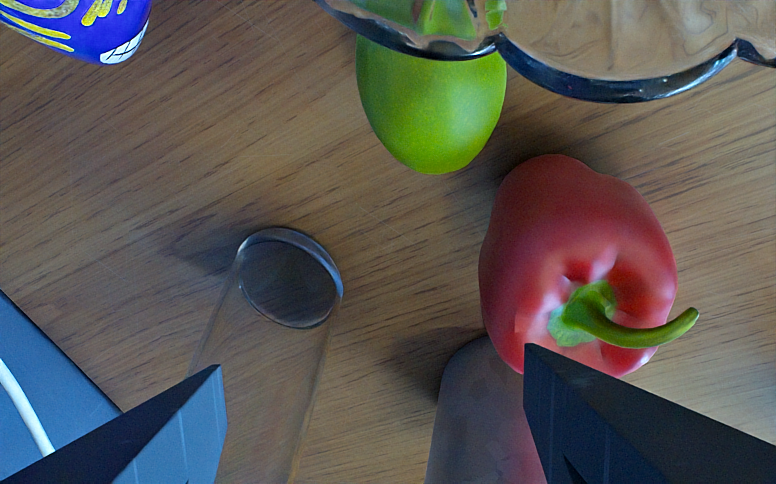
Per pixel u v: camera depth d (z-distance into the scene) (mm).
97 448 87
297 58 313
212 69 325
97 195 387
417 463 474
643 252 265
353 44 303
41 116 363
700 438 80
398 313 394
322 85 318
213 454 112
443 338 399
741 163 301
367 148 333
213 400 112
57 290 442
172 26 317
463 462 337
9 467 438
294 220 369
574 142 310
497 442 335
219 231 385
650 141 303
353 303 397
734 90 284
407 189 343
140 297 431
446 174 333
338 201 356
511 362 293
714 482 71
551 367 104
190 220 384
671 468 74
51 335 470
